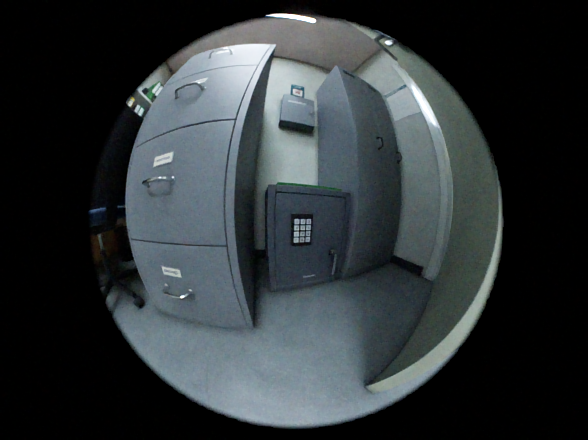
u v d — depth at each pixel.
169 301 0.191
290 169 0.873
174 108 0.109
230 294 0.259
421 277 0.467
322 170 0.869
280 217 0.484
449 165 0.259
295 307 0.431
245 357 0.172
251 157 0.475
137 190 0.122
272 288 0.524
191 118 0.150
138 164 0.104
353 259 0.612
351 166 0.557
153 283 0.165
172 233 0.191
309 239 0.520
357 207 0.559
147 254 0.158
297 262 0.541
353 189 0.561
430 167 0.406
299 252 0.535
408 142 0.523
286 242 0.509
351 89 0.438
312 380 0.112
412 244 0.607
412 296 0.349
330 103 0.619
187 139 0.165
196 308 0.229
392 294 0.422
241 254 0.307
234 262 0.252
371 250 0.654
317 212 0.529
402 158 0.627
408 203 0.646
